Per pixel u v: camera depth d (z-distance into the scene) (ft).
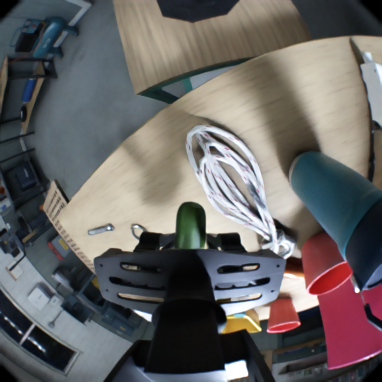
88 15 1.886
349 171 0.284
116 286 0.302
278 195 0.713
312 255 0.641
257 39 0.616
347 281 0.576
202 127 0.611
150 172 0.840
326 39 0.257
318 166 0.410
